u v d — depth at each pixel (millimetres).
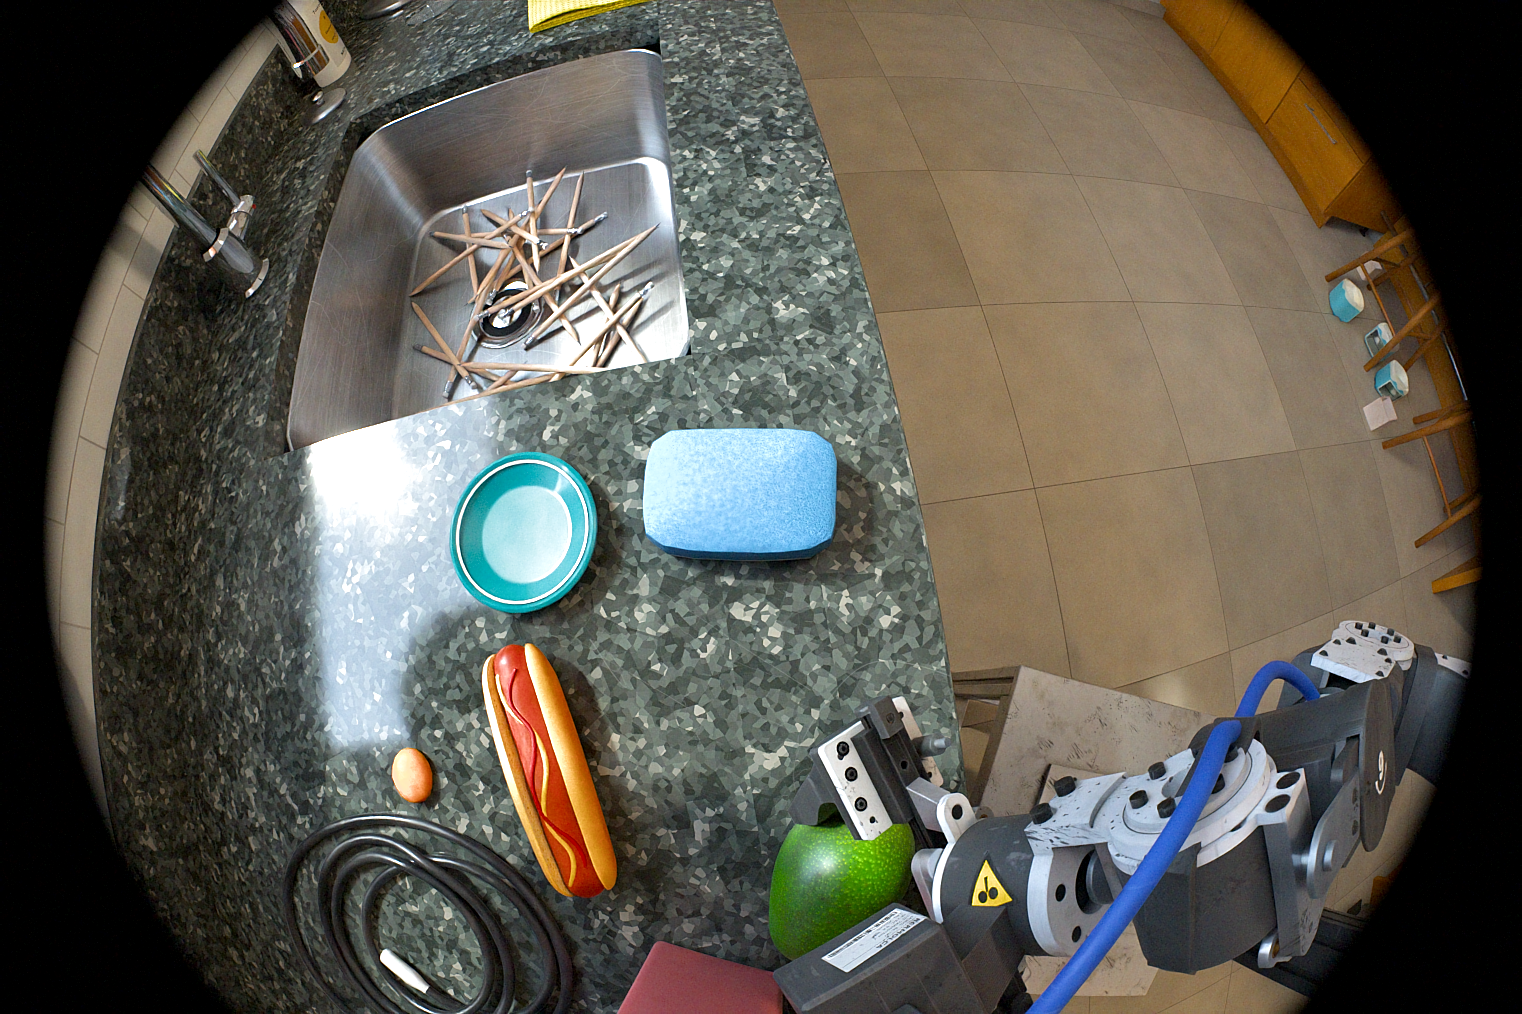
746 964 324
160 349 367
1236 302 1423
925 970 148
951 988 148
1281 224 1504
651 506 354
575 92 572
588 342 614
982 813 238
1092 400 1360
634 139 660
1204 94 1661
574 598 375
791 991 150
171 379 388
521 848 342
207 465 408
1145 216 1487
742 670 364
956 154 1532
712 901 334
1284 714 181
